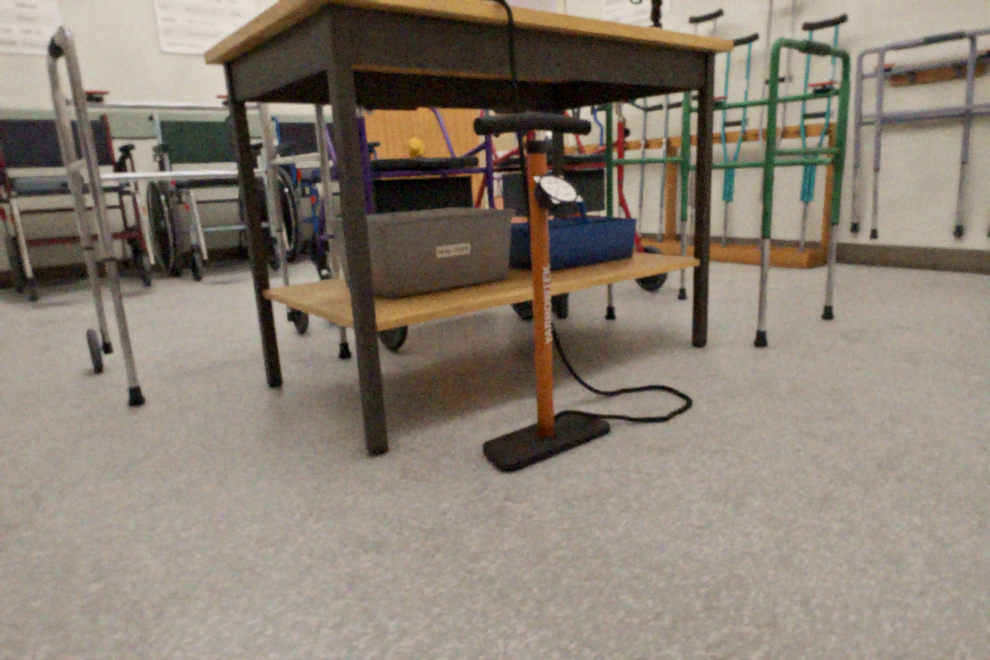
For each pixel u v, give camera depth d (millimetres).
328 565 851
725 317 2121
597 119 3967
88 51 3678
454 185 2162
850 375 1497
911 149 2785
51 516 1017
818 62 3022
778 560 816
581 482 1045
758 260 3159
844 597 741
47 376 1808
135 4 3783
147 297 3075
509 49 1156
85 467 1193
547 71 1295
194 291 3187
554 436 1189
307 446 1240
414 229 1344
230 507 1018
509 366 1694
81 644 724
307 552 884
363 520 960
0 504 1065
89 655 706
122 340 1489
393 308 1258
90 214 3806
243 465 1169
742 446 1149
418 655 683
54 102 1673
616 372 1602
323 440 1266
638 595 762
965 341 1723
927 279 2601
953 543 834
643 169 3732
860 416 1257
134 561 882
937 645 662
